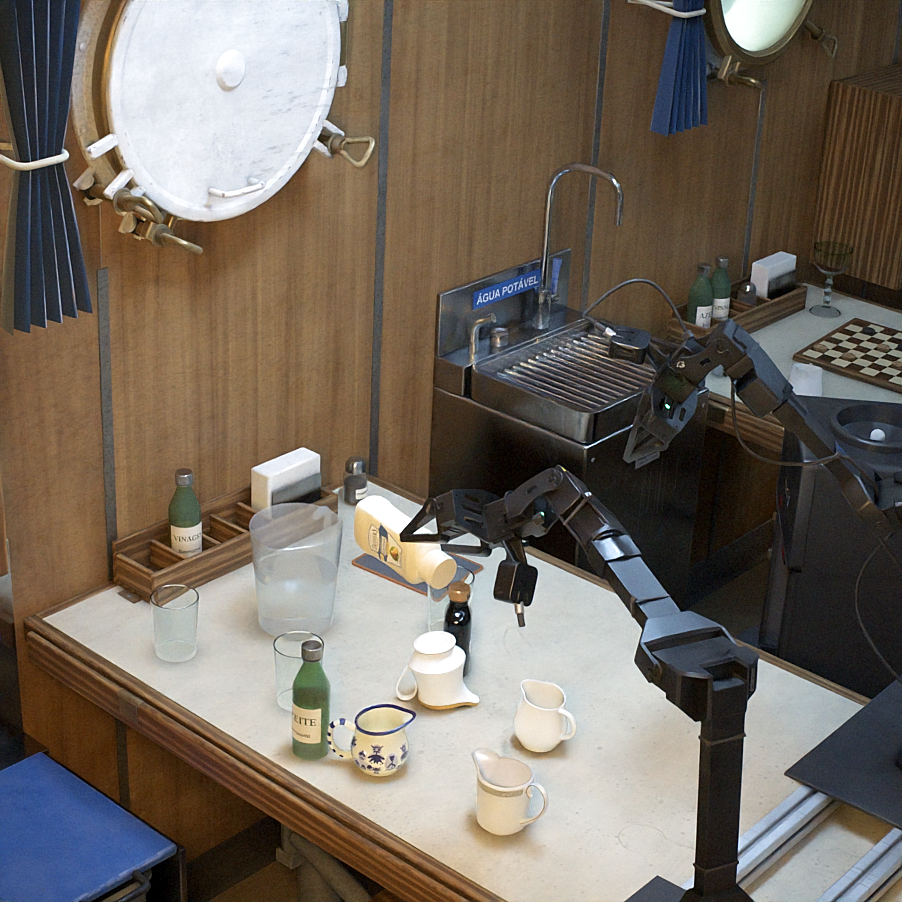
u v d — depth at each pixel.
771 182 4.072
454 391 3.336
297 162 2.811
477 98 3.206
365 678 2.676
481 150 3.261
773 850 2.299
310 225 2.991
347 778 2.451
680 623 1.904
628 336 2.303
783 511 3.103
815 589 2.995
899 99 4.022
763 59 3.763
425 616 2.843
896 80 4.167
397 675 2.687
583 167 3.303
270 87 2.720
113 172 2.612
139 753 3.090
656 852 2.332
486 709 2.616
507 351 3.376
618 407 3.195
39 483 2.725
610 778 2.476
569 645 2.783
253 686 2.643
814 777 2.414
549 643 2.786
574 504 2.048
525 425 3.243
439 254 3.267
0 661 2.759
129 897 2.490
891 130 4.060
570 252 3.546
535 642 2.787
